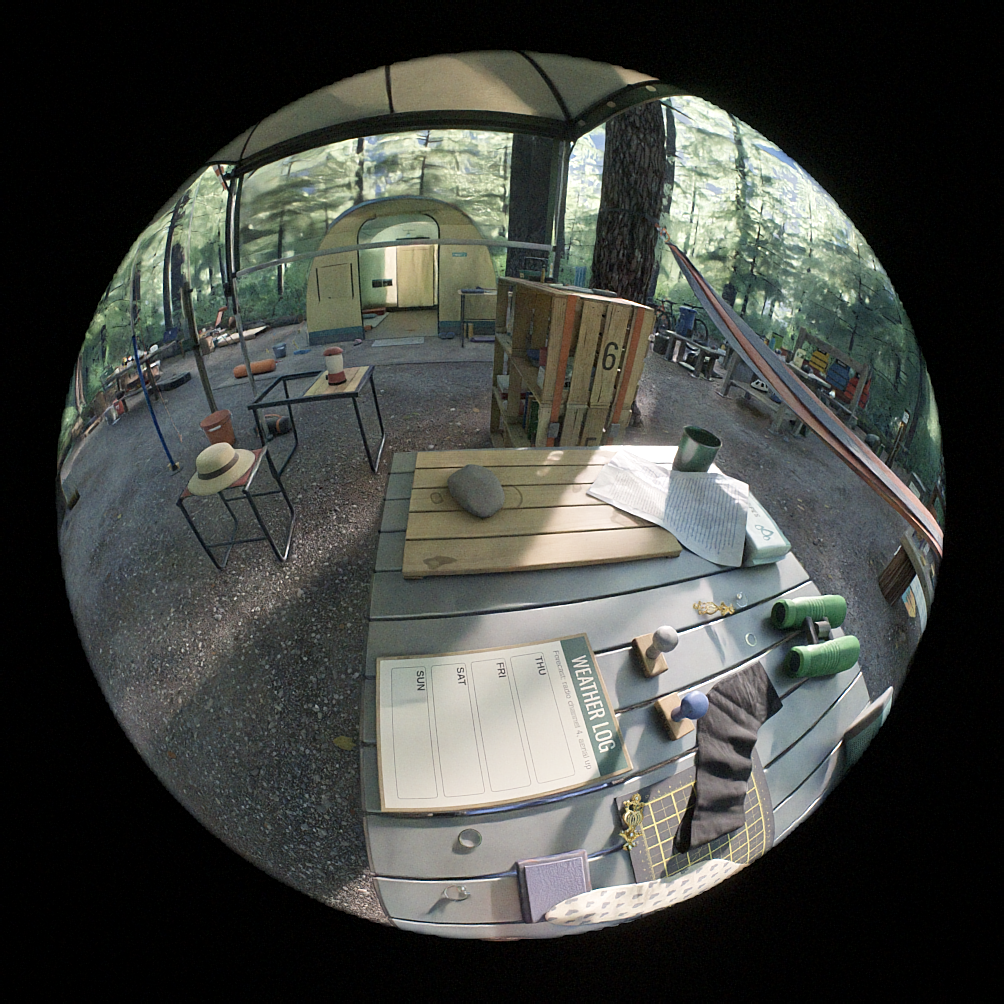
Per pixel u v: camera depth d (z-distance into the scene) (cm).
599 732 24.9
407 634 32.7
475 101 81.5
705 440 61.3
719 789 17.8
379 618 34.1
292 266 1078.7
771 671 28.3
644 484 54.7
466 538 42.9
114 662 54.0
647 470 60.2
